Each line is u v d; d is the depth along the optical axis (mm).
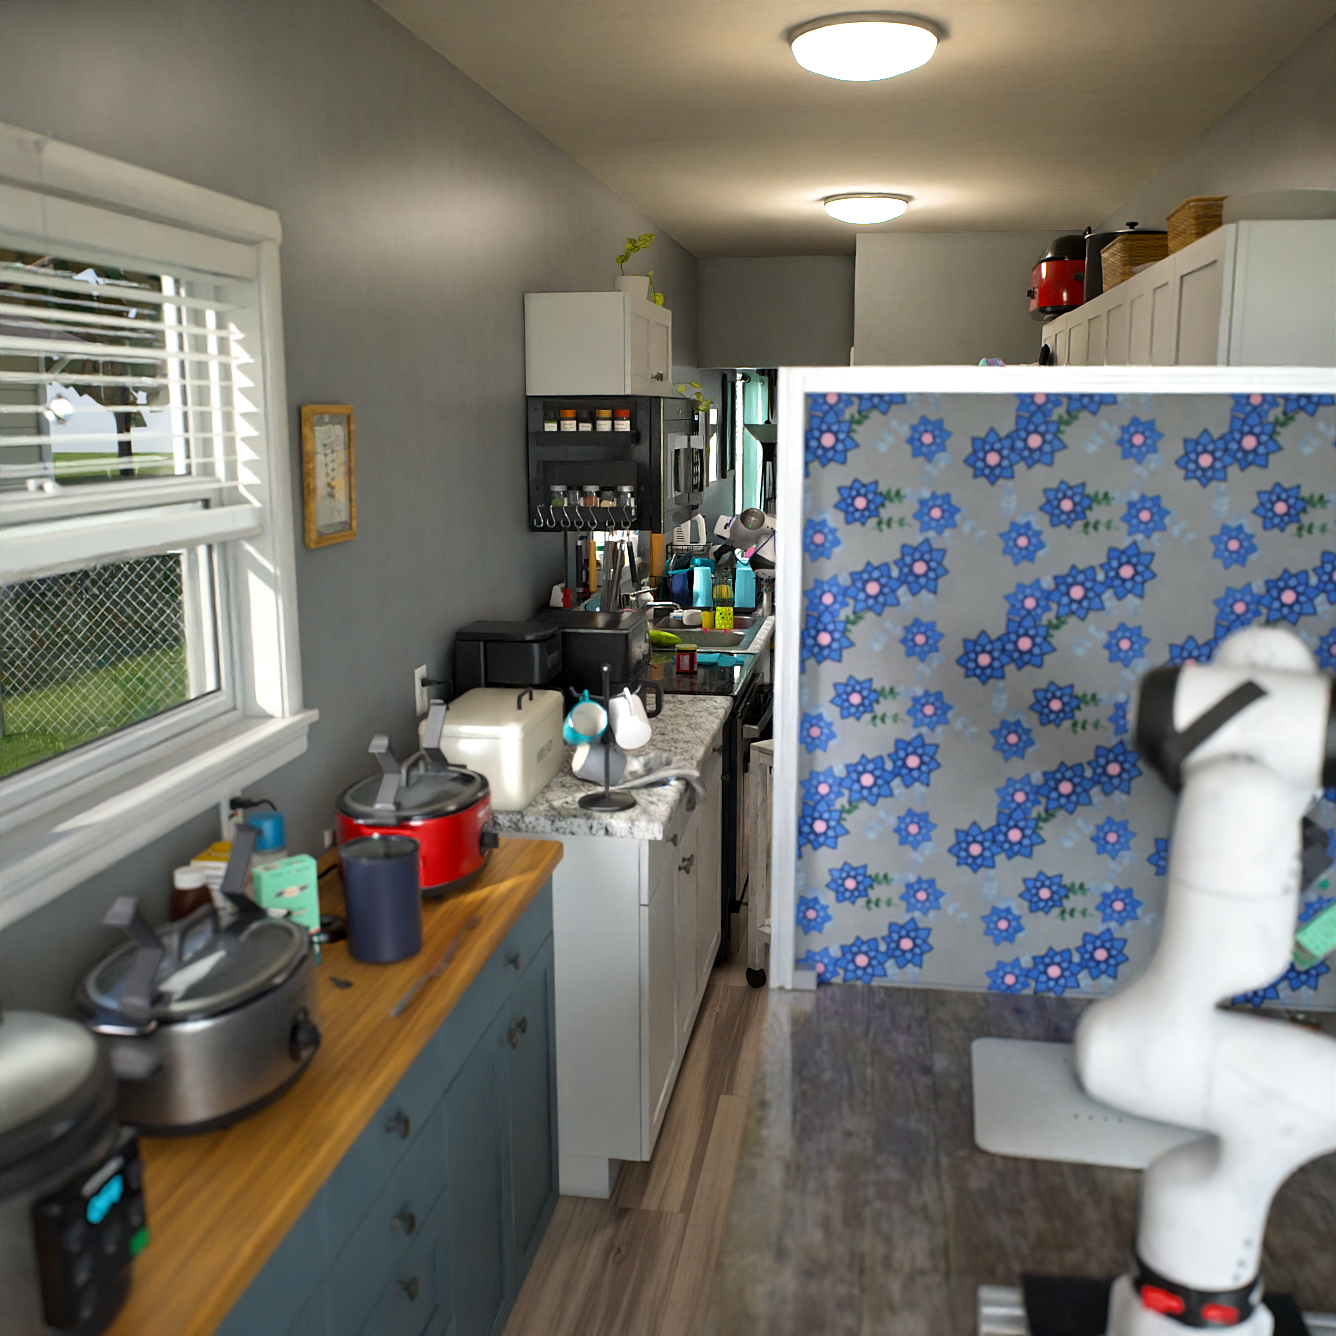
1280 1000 2193
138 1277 1322
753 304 7378
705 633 5273
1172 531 2077
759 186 5041
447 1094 2075
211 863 2013
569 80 3420
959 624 2156
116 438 1967
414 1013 1919
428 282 3135
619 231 5285
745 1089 3503
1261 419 2024
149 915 2008
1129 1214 1630
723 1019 3911
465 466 3455
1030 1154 1749
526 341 3969
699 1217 2940
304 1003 1695
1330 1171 1718
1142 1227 1256
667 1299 2663
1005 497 2107
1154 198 4763
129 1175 1230
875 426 2117
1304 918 2160
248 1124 1614
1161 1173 1240
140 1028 1500
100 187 1793
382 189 2833
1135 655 2122
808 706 2221
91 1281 1174
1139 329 3306
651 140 4184
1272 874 1129
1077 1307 1390
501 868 2533
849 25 2855
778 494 2122
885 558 2155
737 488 9863
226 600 2381
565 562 3970
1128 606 2109
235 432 2290
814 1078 1974
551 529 4069
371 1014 1915
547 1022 2717
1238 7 2770
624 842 2836
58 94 1720
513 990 2442
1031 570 2122
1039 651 2145
